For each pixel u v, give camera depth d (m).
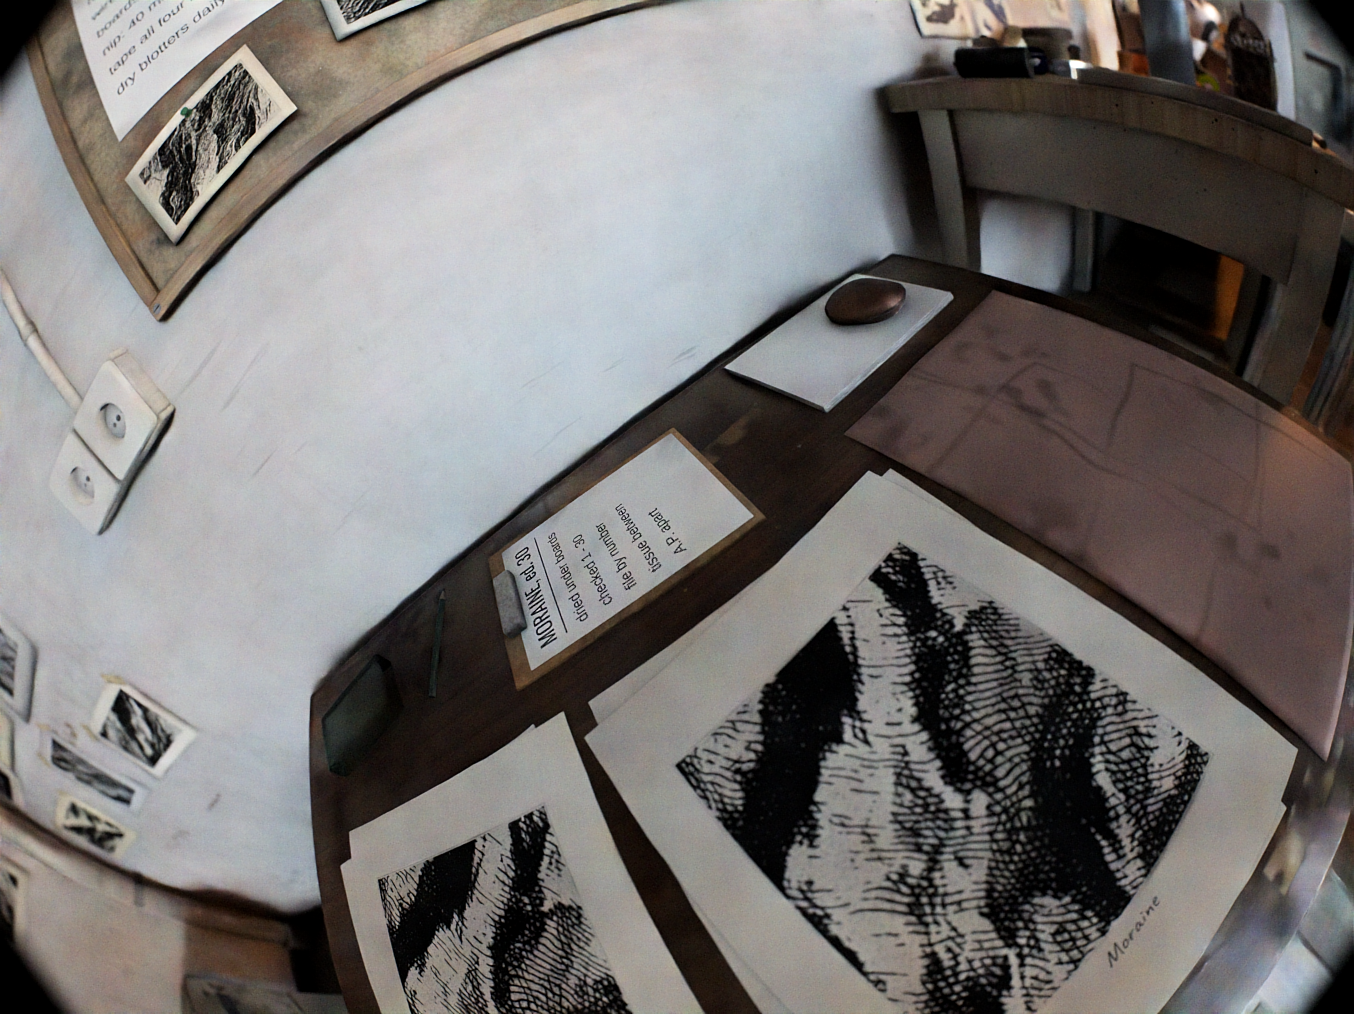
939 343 0.385
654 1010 0.140
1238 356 0.509
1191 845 0.081
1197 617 0.148
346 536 0.400
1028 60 0.253
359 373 0.337
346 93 0.192
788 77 0.367
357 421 0.356
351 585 0.426
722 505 0.358
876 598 0.260
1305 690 0.071
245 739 0.410
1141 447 0.227
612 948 0.172
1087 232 0.753
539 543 0.418
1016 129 0.324
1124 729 0.143
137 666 0.271
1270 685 0.093
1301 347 0.137
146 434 0.201
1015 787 0.158
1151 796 0.113
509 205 0.332
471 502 0.464
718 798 0.218
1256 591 0.126
